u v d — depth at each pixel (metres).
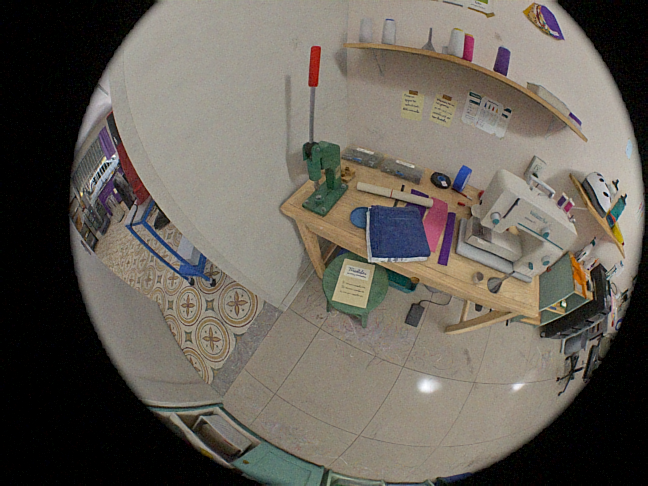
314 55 0.312
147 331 0.373
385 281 0.773
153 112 0.152
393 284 1.105
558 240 0.292
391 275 1.157
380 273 0.799
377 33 0.509
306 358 0.837
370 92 0.738
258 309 1.017
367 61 0.628
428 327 0.985
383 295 0.728
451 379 0.702
